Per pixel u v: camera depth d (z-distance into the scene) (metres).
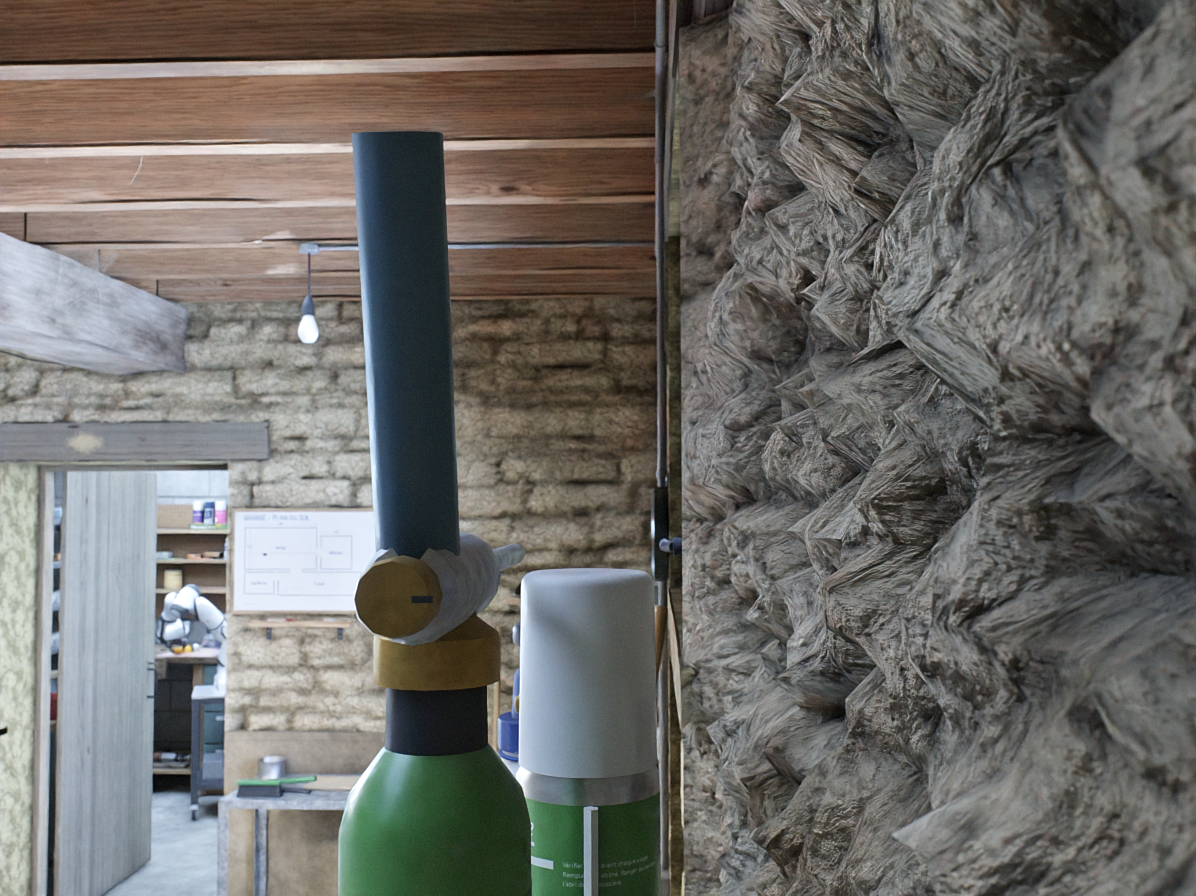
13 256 3.428
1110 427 0.189
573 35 2.091
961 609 0.259
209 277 4.142
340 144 2.609
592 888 0.490
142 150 2.654
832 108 0.398
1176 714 0.166
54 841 5.278
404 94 2.597
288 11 2.120
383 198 0.337
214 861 5.977
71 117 2.633
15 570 4.804
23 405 4.728
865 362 0.404
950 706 0.282
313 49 2.115
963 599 0.259
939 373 0.295
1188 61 0.144
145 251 4.105
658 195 2.012
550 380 4.632
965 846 0.217
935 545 0.343
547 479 4.619
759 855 0.669
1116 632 0.210
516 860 0.384
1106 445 0.238
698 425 0.947
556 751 0.504
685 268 1.006
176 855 6.078
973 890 0.207
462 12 2.103
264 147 2.631
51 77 2.196
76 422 4.704
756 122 0.756
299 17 2.119
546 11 2.095
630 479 4.594
